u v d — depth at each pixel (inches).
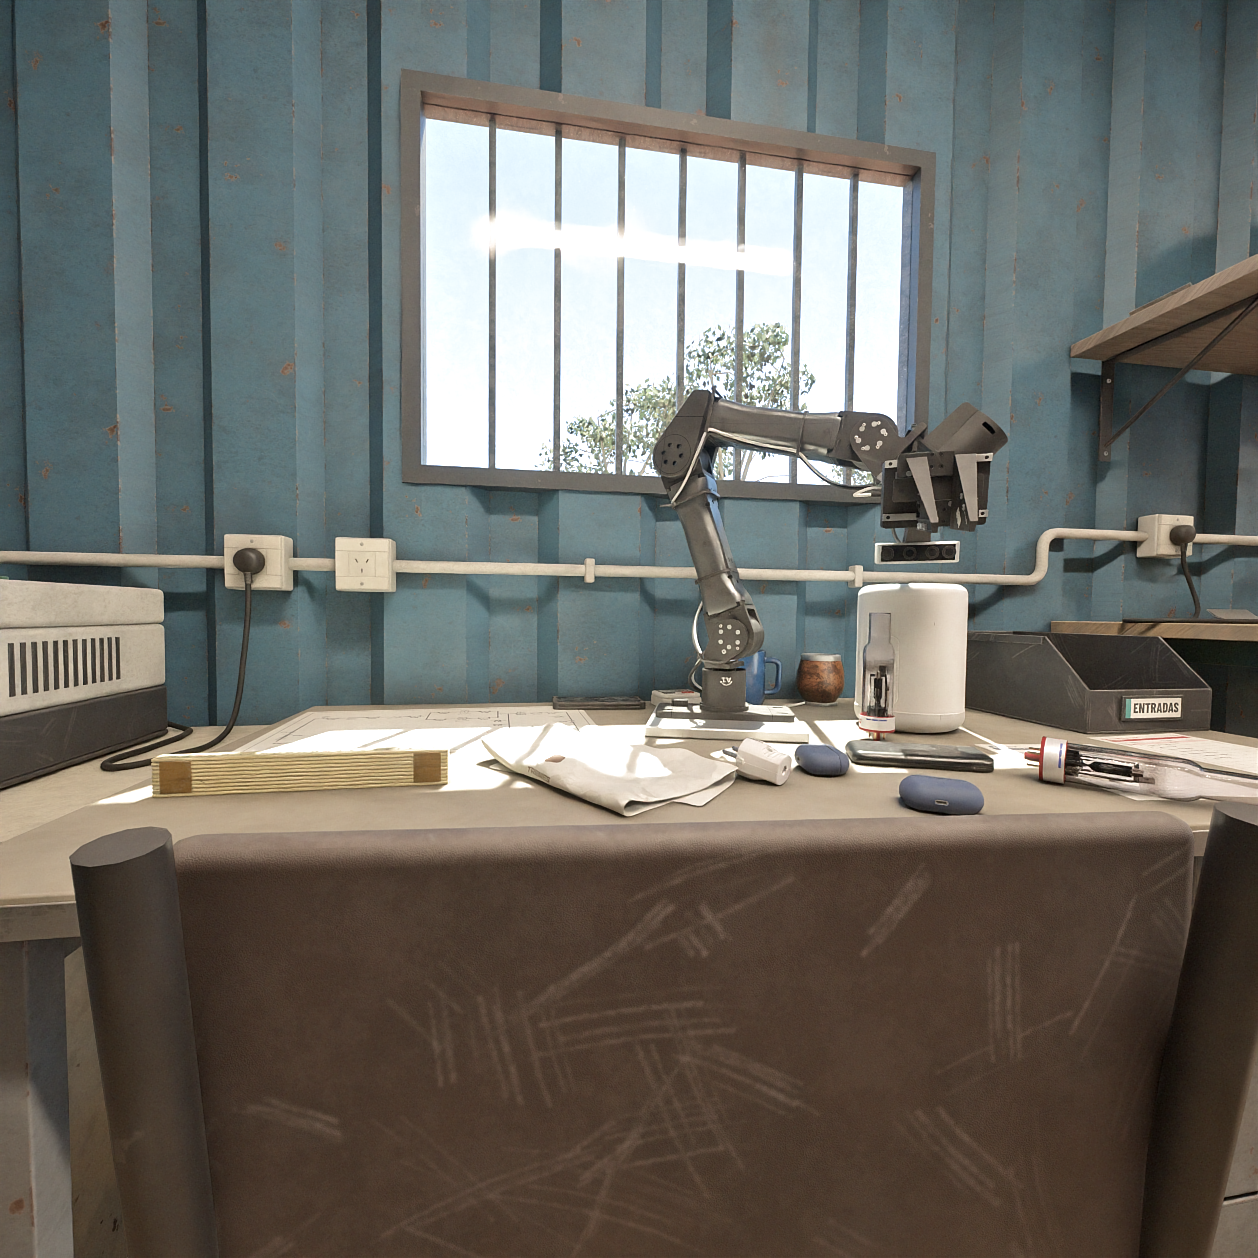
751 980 8.06
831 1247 8.34
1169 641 38.51
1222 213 48.48
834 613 44.35
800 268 42.63
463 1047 7.71
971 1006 8.39
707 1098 8.07
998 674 36.06
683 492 31.44
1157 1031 8.70
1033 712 33.54
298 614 36.79
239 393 35.71
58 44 33.41
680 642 42.43
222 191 35.11
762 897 8.03
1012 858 8.36
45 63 33.35
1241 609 48.93
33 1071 13.75
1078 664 39.12
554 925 7.77
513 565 37.84
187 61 35.75
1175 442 47.16
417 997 7.63
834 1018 8.20
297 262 36.08
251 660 36.43
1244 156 47.62
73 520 34.51
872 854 8.16
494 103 37.39
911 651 29.52
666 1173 8.05
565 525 39.32
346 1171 7.63
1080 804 18.98
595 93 38.50
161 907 6.40
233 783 19.12
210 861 7.35
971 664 38.26
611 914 7.83
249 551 33.57
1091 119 46.30
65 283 33.95
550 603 39.88
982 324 45.43
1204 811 18.40
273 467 36.19
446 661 38.39
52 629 25.14
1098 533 45.03
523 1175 7.86
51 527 34.34
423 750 20.26
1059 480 45.51
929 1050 8.36
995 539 45.35
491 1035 7.74
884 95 41.93
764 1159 8.18
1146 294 46.15
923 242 42.55
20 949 13.51
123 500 35.04
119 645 29.09
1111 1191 8.74
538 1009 7.79
